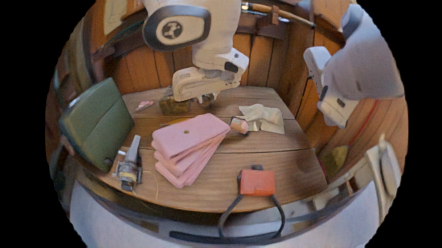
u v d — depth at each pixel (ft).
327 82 0.410
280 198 0.588
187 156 0.606
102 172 0.556
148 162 0.734
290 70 1.320
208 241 1.435
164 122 1.076
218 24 0.439
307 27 0.642
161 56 1.346
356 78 0.196
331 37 0.909
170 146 0.556
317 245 0.221
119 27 0.708
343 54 0.227
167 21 0.297
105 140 0.584
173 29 0.349
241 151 0.864
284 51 1.335
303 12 0.609
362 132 1.512
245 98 1.454
